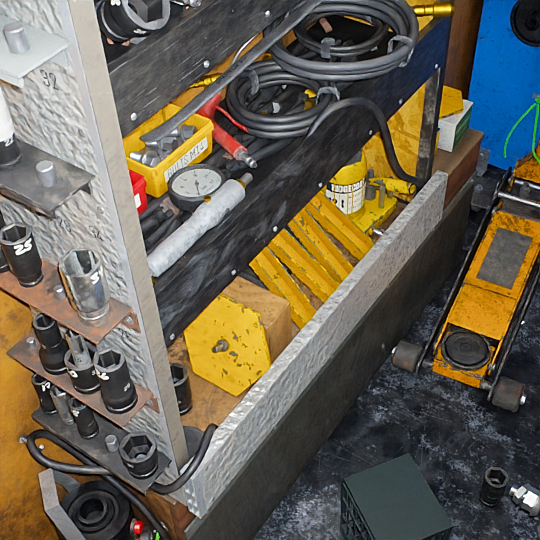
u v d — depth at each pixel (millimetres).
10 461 1290
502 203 2167
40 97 799
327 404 1769
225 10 861
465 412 1910
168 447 1184
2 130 805
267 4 921
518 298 1978
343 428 1893
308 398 1650
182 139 1226
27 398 1261
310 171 1187
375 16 1371
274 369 1333
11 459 1290
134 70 784
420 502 1540
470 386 1959
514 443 1850
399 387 1965
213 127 1179
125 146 1186
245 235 1103
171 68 826
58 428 1254
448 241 2053
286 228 1608
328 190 1625
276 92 1330
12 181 827
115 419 1069
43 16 713
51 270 1017
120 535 1354
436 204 1661
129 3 810
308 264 1544
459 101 1876
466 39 2240
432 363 1953
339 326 1470
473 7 2185
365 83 1251
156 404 1103
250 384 1400
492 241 2070
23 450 1307
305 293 1584
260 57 1418
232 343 1399
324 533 1722
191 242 1063
